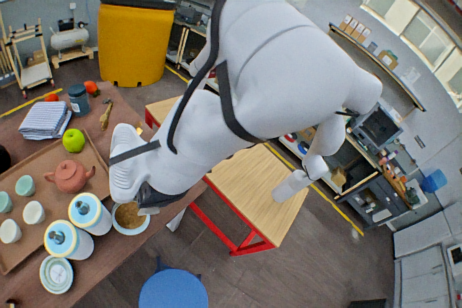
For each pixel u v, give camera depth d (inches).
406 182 68.96
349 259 56.60
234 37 2.84
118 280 27.54
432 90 41.93
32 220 8.88
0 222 6.54
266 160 38.50
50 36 45.45
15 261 5.95
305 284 43.85
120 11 39.86
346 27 50.26
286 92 2.50
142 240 14.37
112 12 39.19
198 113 4.33
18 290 4.70
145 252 34.66
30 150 12.50
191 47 112.92
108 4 37.17
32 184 10.03
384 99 61.05
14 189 9.19
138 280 29.69
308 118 2.93
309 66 2.24
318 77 2.29
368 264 58.41
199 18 79.70
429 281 35.86
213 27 2.87
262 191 32.32
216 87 85.55
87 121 19.22
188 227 43.54
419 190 55.59
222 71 3.25
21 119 13.29
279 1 2.57
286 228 28.97
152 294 18.39
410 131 58.01
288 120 2.95
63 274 8.36
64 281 8.03
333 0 50.47
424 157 56.75
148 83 73.88
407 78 43.84
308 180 24.85
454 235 36.77
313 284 44.59
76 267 9.61
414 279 44.92
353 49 58.93
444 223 46.51
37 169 12.02
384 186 56.45
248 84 2.93
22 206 9.08
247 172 33.85
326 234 60.87
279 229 28.29
